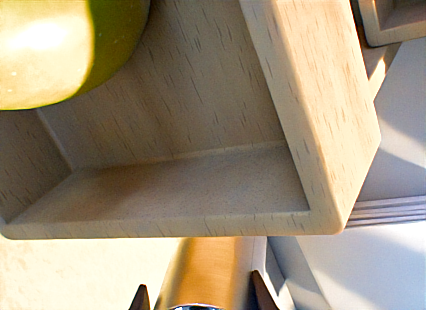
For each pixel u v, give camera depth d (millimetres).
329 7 121
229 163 168
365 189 377
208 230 142
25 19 104
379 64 233
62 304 281
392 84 320
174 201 157
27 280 263
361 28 296
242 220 134
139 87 176
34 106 128
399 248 350
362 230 354
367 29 247
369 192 378
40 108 206
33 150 204
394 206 365
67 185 208
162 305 193
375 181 369
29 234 188
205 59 158
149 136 189
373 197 379
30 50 108
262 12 96
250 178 152
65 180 215
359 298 397
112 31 123
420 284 362
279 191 138
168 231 151
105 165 210
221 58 155
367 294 391
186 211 147
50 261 276
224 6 144
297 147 112
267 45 100
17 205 197
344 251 373
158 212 154
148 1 137
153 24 158
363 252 366
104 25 120
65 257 285
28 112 203
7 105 120
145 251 343
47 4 106
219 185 155
